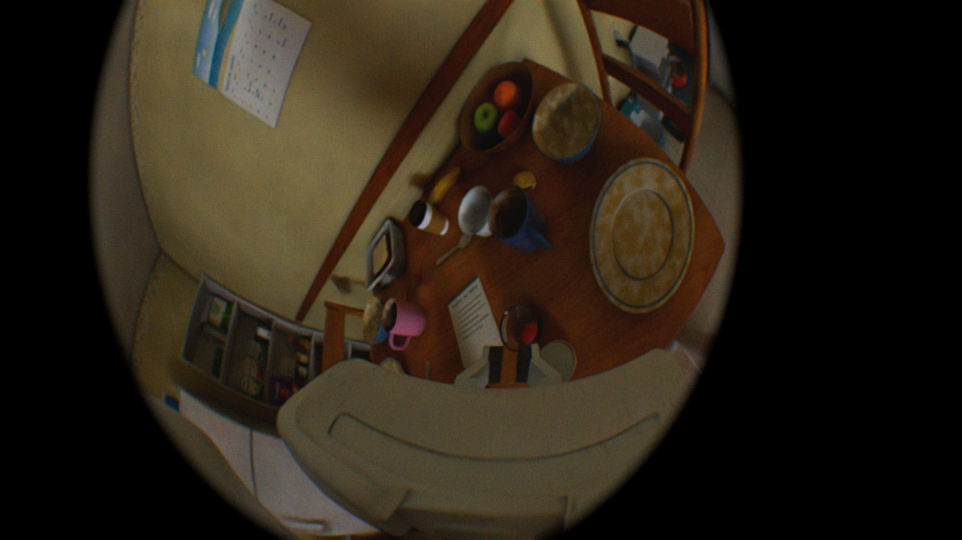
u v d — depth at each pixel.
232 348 0.895
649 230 0.154
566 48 0.523
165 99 0.340
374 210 0.770
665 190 0.137
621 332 0.143
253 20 0.364
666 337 0.068
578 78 0.584
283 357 1.120
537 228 0.300
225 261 0.842
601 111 0.283
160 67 0.267
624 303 0.150
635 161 0.192
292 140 0.578
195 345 0.628
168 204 0.566
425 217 0.520
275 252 0.832
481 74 0.560
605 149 0.263
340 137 0.603
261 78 0.455
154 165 0.433
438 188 0.625
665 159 0.147
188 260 0.819
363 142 0.624
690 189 0.092
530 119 0.409
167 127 0.395
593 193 0.266
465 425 0.054
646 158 0.173
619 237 0.200
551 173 0.357
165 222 0.617
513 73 0.481
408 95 0.569
